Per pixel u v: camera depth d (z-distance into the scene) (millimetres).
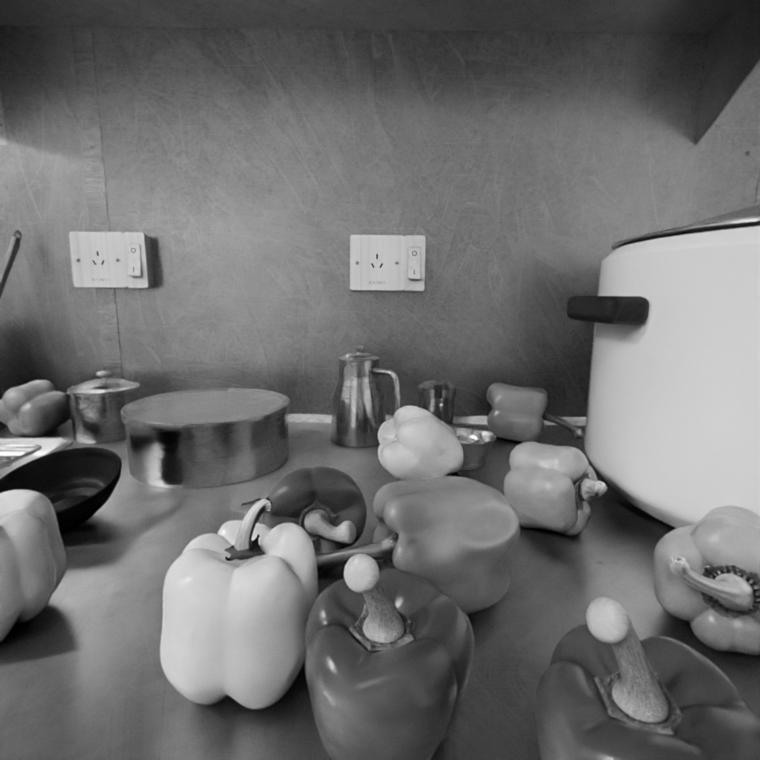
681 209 780
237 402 630
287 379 831
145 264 767
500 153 765
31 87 748
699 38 735
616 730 168
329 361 825
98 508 443
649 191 775
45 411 712
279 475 582
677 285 387
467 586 309
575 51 738
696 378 377
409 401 838
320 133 760
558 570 385
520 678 276
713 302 362
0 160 767
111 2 672
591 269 797
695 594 296
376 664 199
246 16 702
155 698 259
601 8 673
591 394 530
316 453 664
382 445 531
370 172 770
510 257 794
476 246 791
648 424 419
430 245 790
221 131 759
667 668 198
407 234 787
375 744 193
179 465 531
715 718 170
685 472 390
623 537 440
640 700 181
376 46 737
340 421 694
